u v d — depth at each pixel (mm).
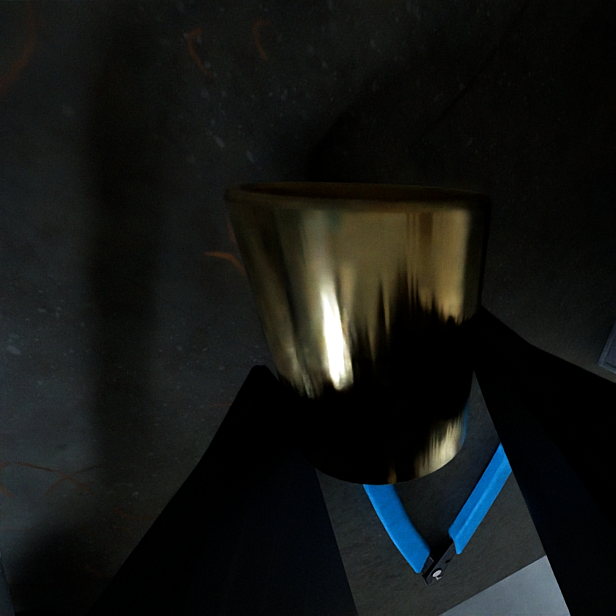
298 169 66
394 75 65
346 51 60
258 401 71
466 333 59
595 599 54
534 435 51
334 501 124
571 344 142
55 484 75
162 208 59
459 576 225
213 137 58
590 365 159
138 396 74
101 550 89
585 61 81
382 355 52
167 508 53
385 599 189
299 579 67
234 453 59
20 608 87
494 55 71
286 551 65
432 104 71
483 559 230
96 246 58
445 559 183
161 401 76
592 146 95
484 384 75
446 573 212
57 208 53
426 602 222
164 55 50
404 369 54
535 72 77
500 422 74
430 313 51
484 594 1570
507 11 68
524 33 72
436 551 188
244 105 57
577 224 108
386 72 64
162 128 54
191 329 72
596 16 77
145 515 90
